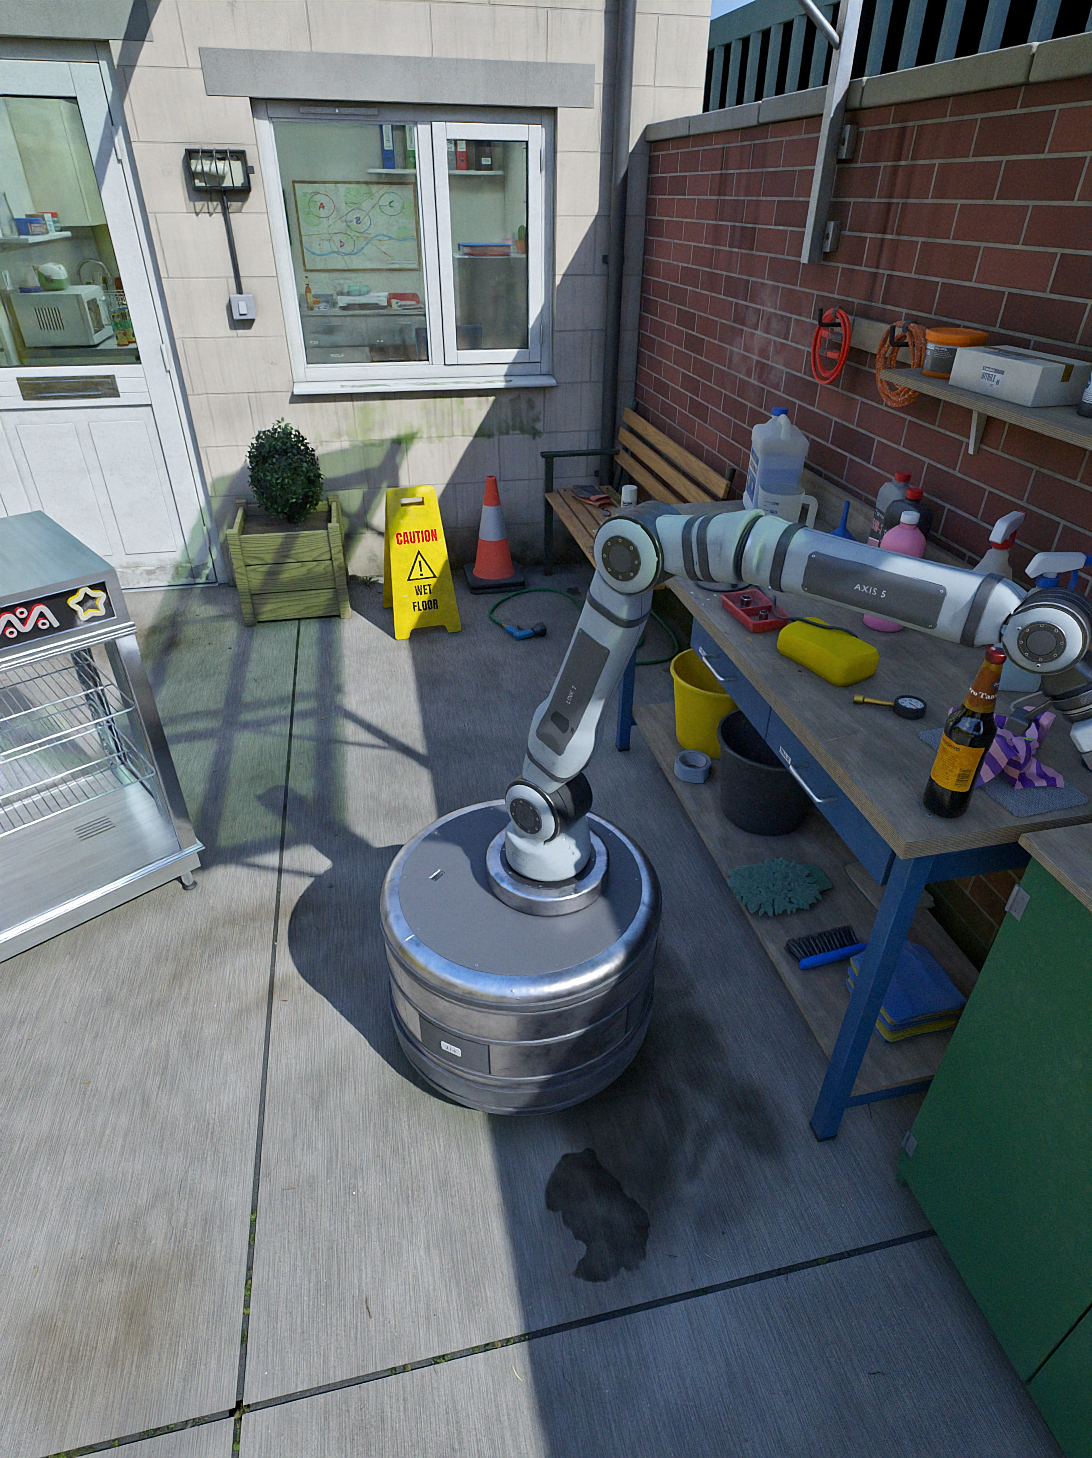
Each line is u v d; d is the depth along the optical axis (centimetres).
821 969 188.9
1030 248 161.2
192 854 224.5
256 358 355.8
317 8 299.6
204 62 300.5
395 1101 177.6
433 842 181.8
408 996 163.3
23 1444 128.4
